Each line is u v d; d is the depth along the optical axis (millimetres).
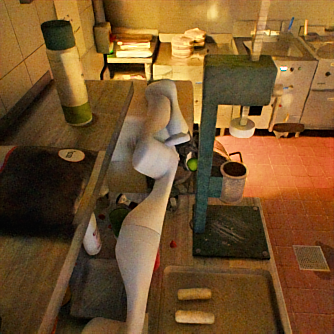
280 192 2520
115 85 884
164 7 3012
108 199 1181
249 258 1011
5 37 695
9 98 718
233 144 3063
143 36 3080
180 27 3130
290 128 758
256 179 2646
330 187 2559
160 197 670
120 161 1326
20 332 353
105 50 1372
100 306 890
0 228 474
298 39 2995
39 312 371
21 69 766
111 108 775
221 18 3049
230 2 2948
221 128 3102
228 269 960
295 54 2848
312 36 2870
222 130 3112
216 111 744
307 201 2434
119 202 1168
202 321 830
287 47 2856
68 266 440
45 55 893
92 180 532
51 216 452
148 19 3096
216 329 837
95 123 718
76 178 504
